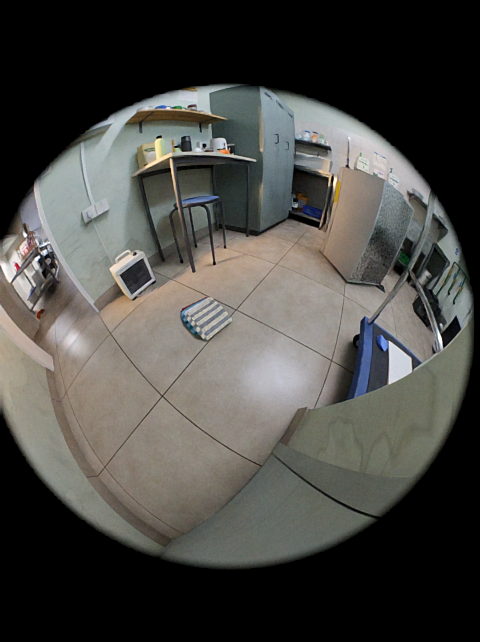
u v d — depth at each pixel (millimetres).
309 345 622
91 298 713
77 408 429
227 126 403
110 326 724
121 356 615
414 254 168
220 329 662
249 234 1305
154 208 763
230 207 1159
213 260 955
